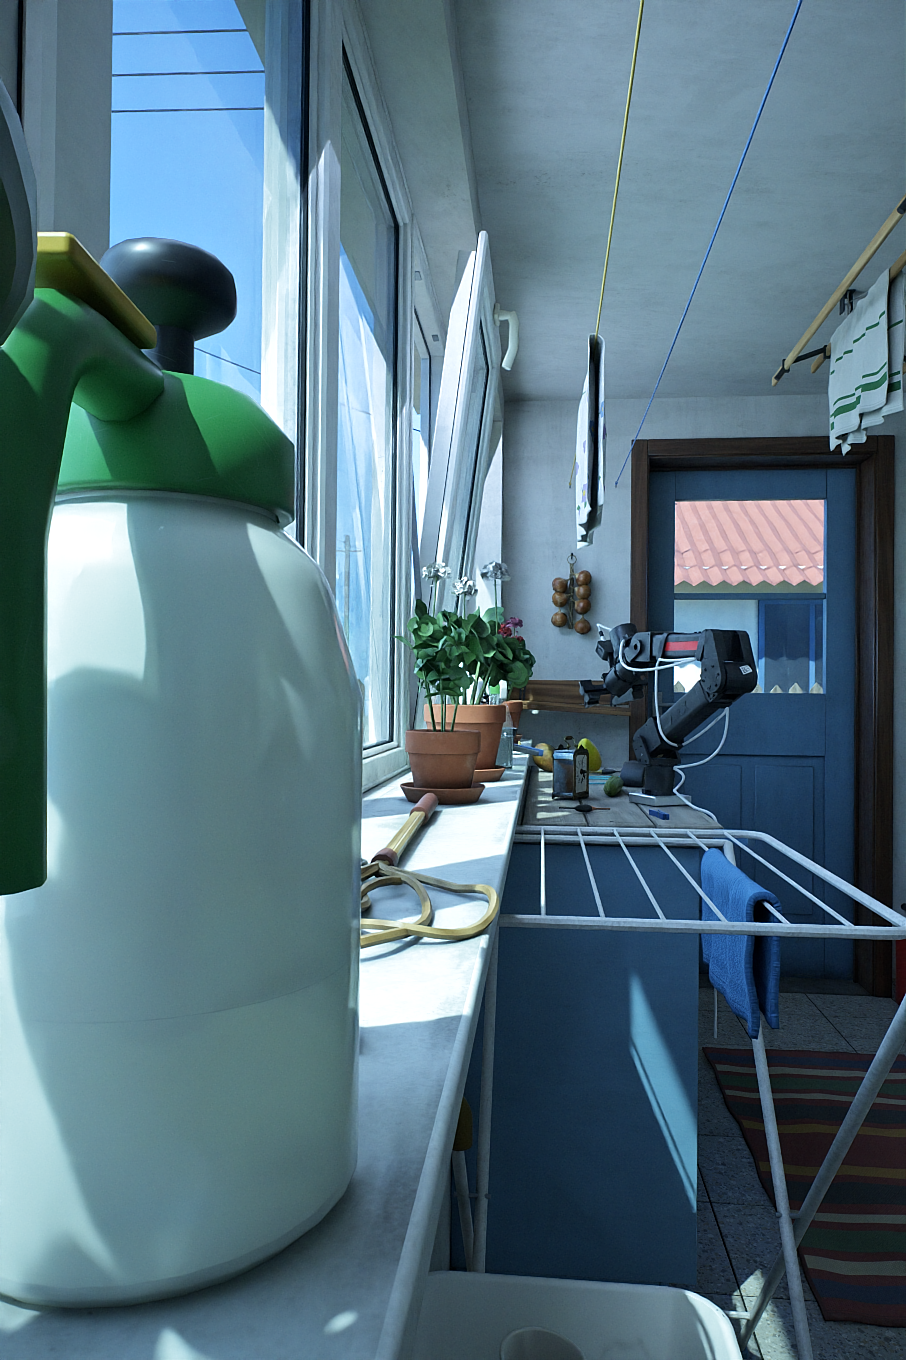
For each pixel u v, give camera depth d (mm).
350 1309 220
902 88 1647
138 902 217
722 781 3475
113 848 216
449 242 1985
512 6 1461
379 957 517
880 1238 1776
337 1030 255
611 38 1530
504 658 1574
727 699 1667
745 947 943
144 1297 219
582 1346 868
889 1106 2361
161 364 271
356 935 271
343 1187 259
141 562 227
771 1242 1774
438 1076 356
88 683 217
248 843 228
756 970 1035
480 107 1712
